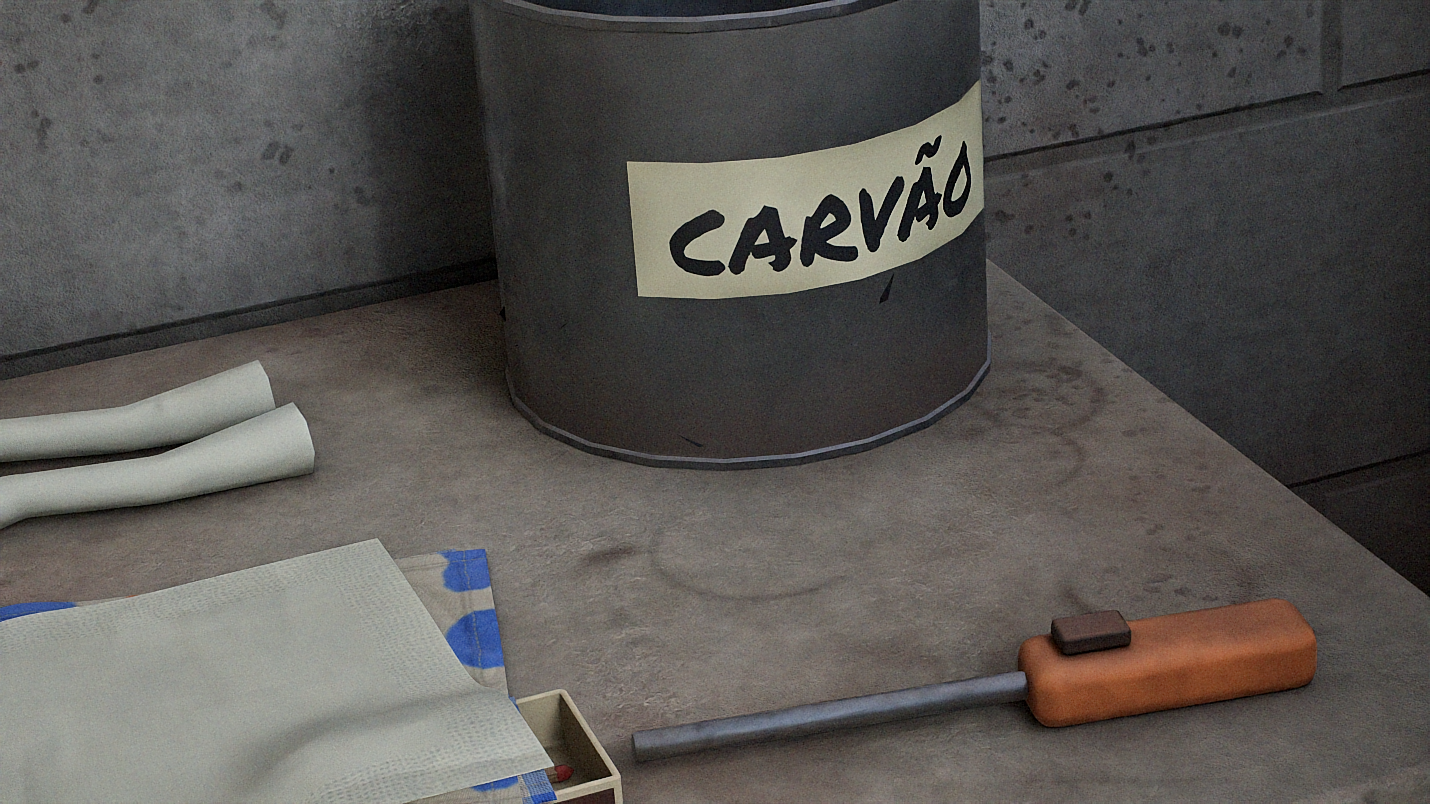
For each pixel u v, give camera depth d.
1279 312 1.320
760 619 0.875
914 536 0.919
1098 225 1.262
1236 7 1.242
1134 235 1.271
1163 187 1.267
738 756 0.803
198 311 1.118
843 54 0.914
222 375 1.022
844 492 0.951
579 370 0.981
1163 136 1.255
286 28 1.084
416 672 0.852
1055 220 1.252
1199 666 0.800
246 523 0.961
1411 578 1.420
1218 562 0.889
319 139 1.107
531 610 0.890
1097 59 1.226
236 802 0.776
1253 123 1.271
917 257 0.964
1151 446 0.968
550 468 0.984
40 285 1.089
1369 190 1.311
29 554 0.950
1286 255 1.308
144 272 1.103
